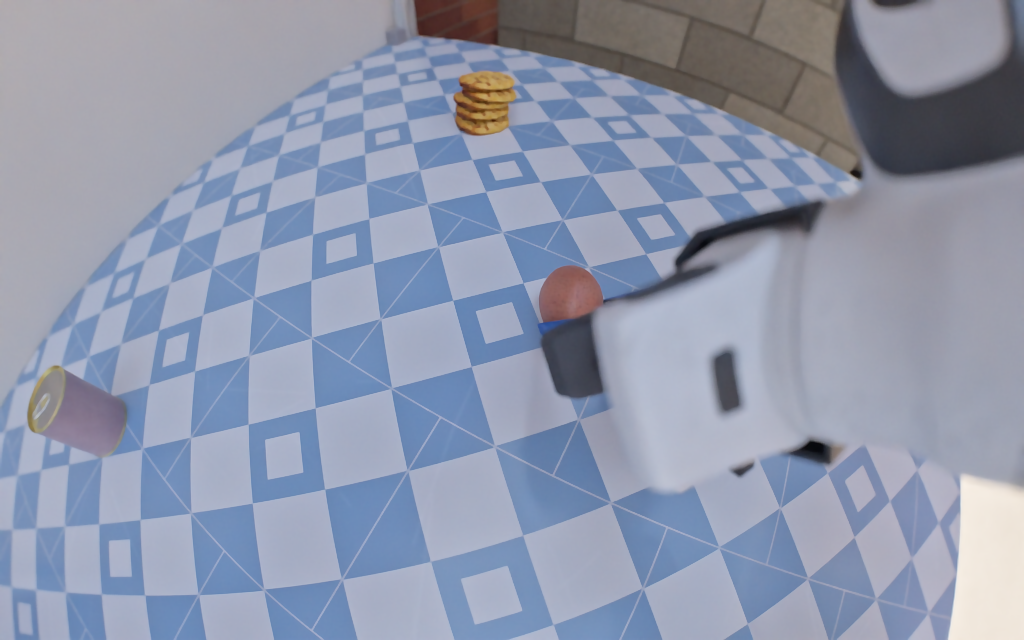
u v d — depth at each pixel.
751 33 0.835
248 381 0.314
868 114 0.066
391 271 0.385
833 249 0.080
